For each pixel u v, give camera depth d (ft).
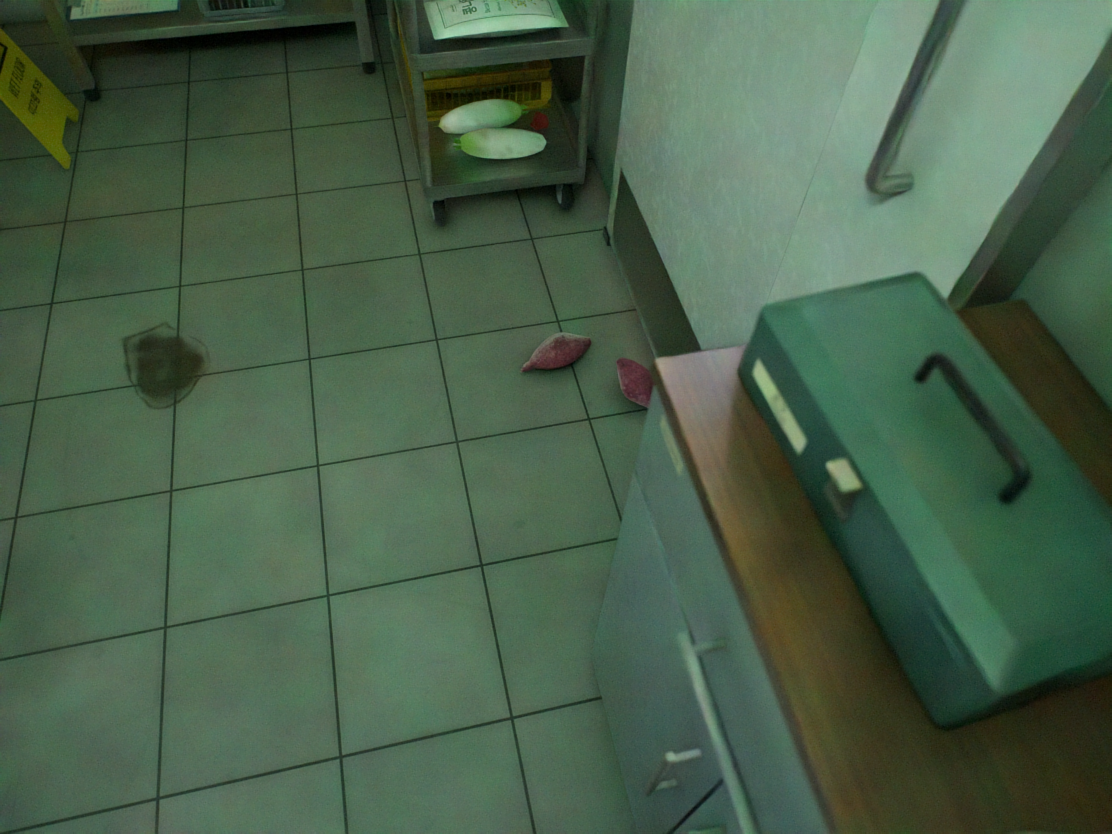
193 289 6.617
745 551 2.130
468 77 6.960
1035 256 2.605
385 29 8.991
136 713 4.668
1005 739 1.870
